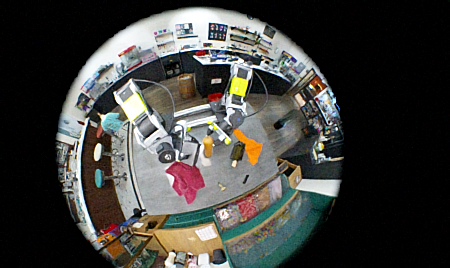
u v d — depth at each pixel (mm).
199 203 464
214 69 1018
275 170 494
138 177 499
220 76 1199
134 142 561
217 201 464
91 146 757
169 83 1954
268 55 1288
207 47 1196
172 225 511
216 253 310
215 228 423
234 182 490
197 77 1391
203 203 463
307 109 1490
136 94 160
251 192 745
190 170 466
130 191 1285
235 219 660
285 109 1769
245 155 527
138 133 189
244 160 520
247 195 725
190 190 462
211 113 602
